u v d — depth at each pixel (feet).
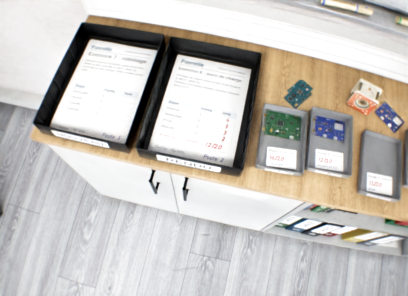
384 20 2.194
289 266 4.805
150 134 2.649
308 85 2.906
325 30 2.547
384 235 3.888
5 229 4.759
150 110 2.621
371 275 4.780
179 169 2.562
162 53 2.902
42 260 4.632
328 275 4.769
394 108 2.883
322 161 2.629
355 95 2.693
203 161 2.389
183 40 2.816
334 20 2.570
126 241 4.832
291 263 4.823
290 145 2.673
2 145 5.287
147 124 2.618
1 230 4.747
